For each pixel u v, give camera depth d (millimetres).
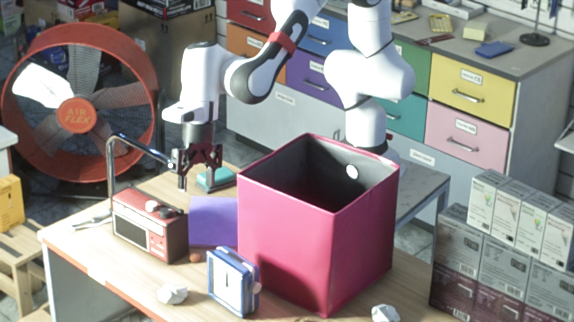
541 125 3982
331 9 4205
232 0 4617
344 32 4216
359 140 2877
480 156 3949
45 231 2639
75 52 4156
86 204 4497
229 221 2683
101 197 4468
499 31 4048
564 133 4173
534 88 3826
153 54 5377
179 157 2424
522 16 4139
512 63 3777
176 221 2483
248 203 2365
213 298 2401
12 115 4435
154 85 4386
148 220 2502
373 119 2847
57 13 5718
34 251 3396
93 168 4551
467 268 2284
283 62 2411
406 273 2515
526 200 2116
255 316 2356
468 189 4049
